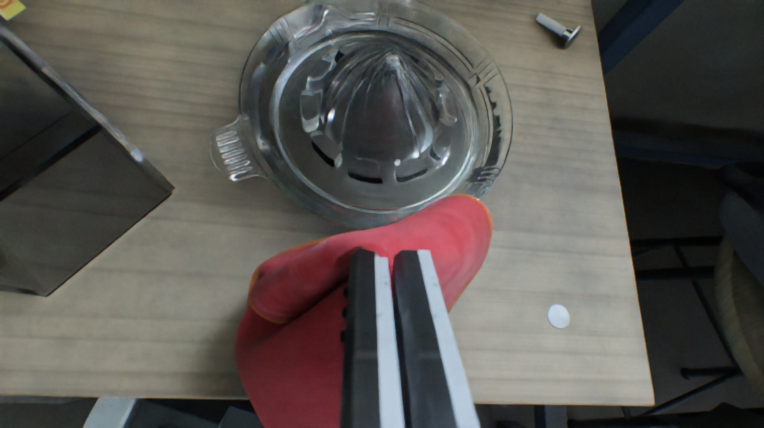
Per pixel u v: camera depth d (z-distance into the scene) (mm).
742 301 456
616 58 571
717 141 955
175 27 255
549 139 275
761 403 902
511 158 265
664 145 834
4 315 191
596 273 249
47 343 190
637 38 533
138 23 251
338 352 123
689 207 1038
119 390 189
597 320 239
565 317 236
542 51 299
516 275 240
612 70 726
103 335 195
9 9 236
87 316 196
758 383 440
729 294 460
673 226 1012
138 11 254
